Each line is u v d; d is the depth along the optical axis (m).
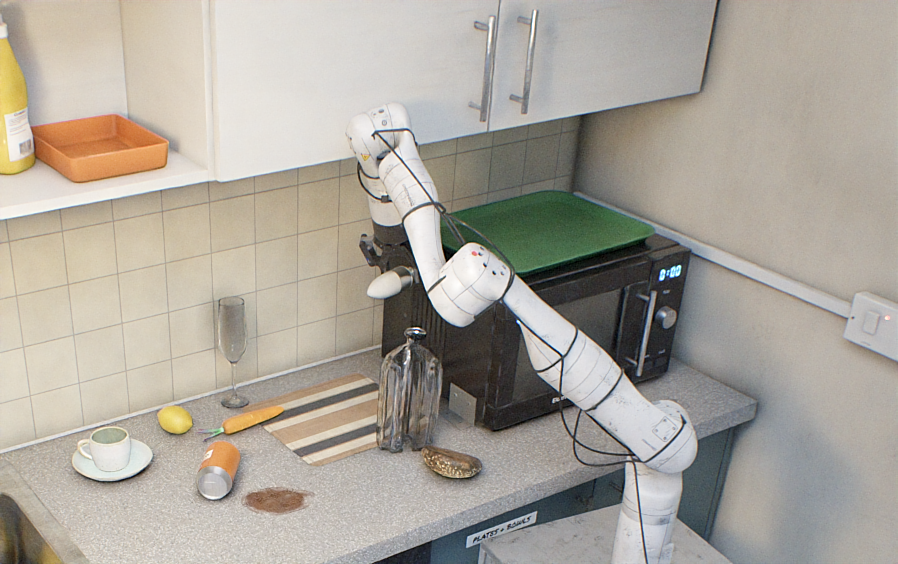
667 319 2.386
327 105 1.886
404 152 1.819
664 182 2.500
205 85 1.777
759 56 2.219
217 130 1.806
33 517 2.053
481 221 2.460
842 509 2.356
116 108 2.030
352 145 1.861
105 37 1.961
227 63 1.757
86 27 1.936
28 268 2.092
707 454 2.498
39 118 1.966
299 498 2.115
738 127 2.304
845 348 2.243
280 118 1.851
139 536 2.012
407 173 1.804
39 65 1.924
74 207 2.083
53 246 2.097
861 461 2.286
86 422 2.313
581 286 2.231
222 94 1.777
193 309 2.322
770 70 2.208
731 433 2.509
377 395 2.437
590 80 2.163
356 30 1.849
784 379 2.384
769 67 2.207
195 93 1.809
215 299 2.339
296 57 1.815
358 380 2.493
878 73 2.031
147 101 1.963
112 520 2.052
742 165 2.321
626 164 2.576
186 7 1.754
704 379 2.516
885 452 2.235
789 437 2.416
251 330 2.423
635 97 2.246
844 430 2.298
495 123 2.091
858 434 2.274
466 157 2.511
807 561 2.469
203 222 2.240
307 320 2.490
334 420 2.348
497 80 2.047
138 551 1.975
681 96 2.398
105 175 1.799
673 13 2.195
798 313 2.310
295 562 1.953
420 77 1.957
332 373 2.525
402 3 1.870
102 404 2.313
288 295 2.432
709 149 2.377
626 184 2.593
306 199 2.342
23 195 1.741
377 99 1.932
